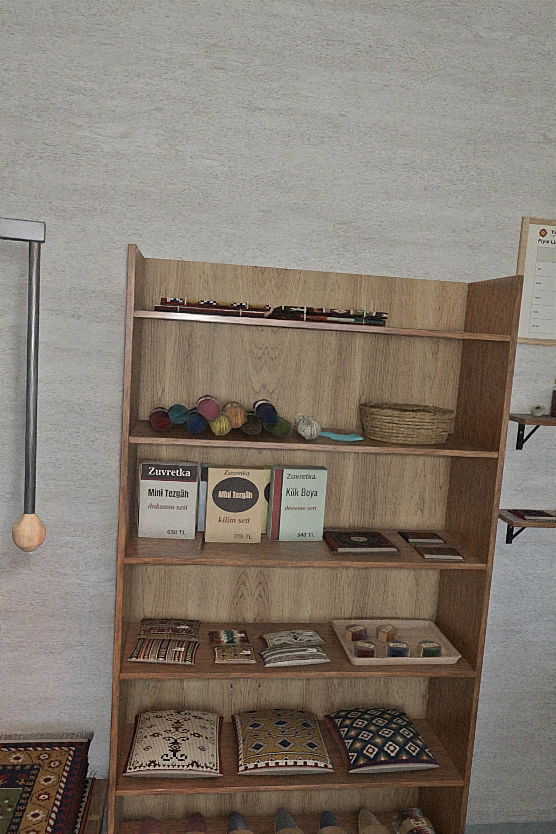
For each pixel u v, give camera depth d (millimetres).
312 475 2068
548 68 2165
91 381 2104
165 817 2311
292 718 2170
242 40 2032
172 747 1995
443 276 2208
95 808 2120
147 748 1991
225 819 2328
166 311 1787
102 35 1979
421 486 2277
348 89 2091
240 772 1978
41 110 1984
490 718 2444
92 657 2219
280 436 1923
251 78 2050
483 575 1998
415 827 2216
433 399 2243
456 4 2101
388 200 2152
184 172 2059
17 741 2090
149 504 2012
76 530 2158
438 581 2331
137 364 1976
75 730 2244
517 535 2364
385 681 2353
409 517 2286
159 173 2050
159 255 2081
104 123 2011
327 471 2227
